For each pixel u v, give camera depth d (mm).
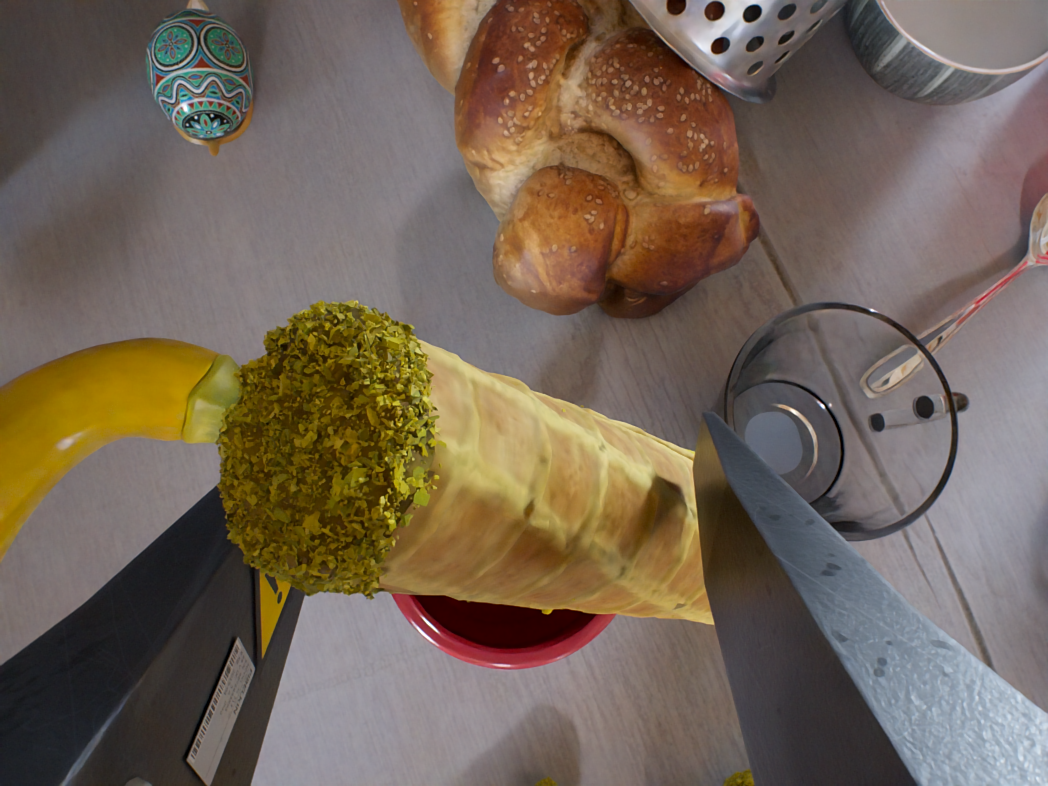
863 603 78
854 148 424
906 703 68
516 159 355
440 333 383
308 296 381
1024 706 68
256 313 377
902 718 67
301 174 393
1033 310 414
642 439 119
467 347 382
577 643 277
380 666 349
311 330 77
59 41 396
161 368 195
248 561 80
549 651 276
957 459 393
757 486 95
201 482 358
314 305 80
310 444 73
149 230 380
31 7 399
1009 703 68
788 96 427
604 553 99
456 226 395
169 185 386
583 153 358
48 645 72
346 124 401
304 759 338
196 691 79
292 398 76
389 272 387
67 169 383
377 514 69
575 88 349
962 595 379
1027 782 62
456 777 342
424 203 396
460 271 390
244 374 84
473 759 344
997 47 424
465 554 82
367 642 351
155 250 378
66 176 382
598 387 384
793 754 84
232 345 372
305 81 404
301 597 104
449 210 396
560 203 335
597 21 361
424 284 387
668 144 342
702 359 392
